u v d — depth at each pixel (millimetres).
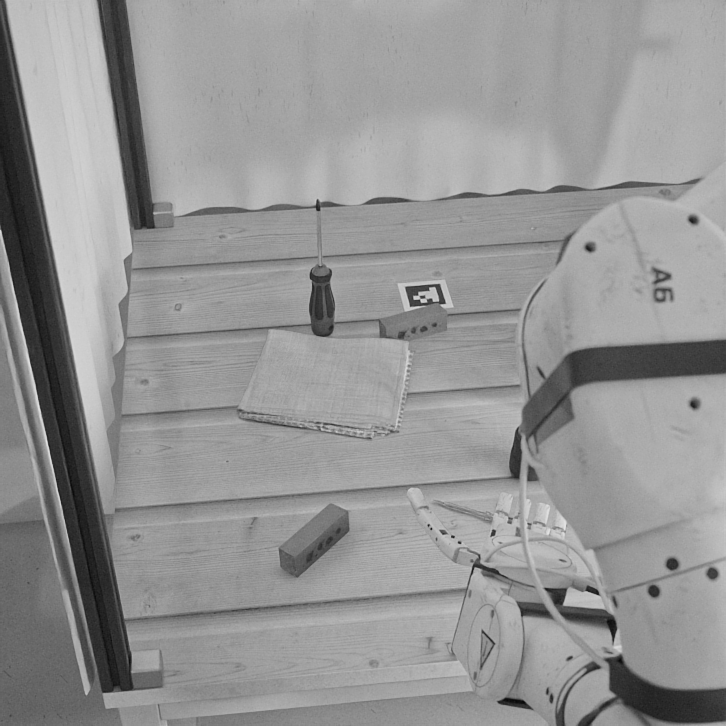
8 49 849
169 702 1276
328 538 1397
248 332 1724
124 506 1463
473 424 1570
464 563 1211
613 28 1852
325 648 1299
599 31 1853
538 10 1835
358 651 1295
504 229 1923
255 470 1509
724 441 691
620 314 695
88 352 1371
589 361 685
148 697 1268
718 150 2002
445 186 1986
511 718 2068
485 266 1844
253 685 1274
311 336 1688
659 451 684
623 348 688
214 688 1270
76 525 1115
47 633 2217
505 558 1065
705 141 1996
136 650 1299
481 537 1419
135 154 1861
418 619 1327
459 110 1919
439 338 1709
